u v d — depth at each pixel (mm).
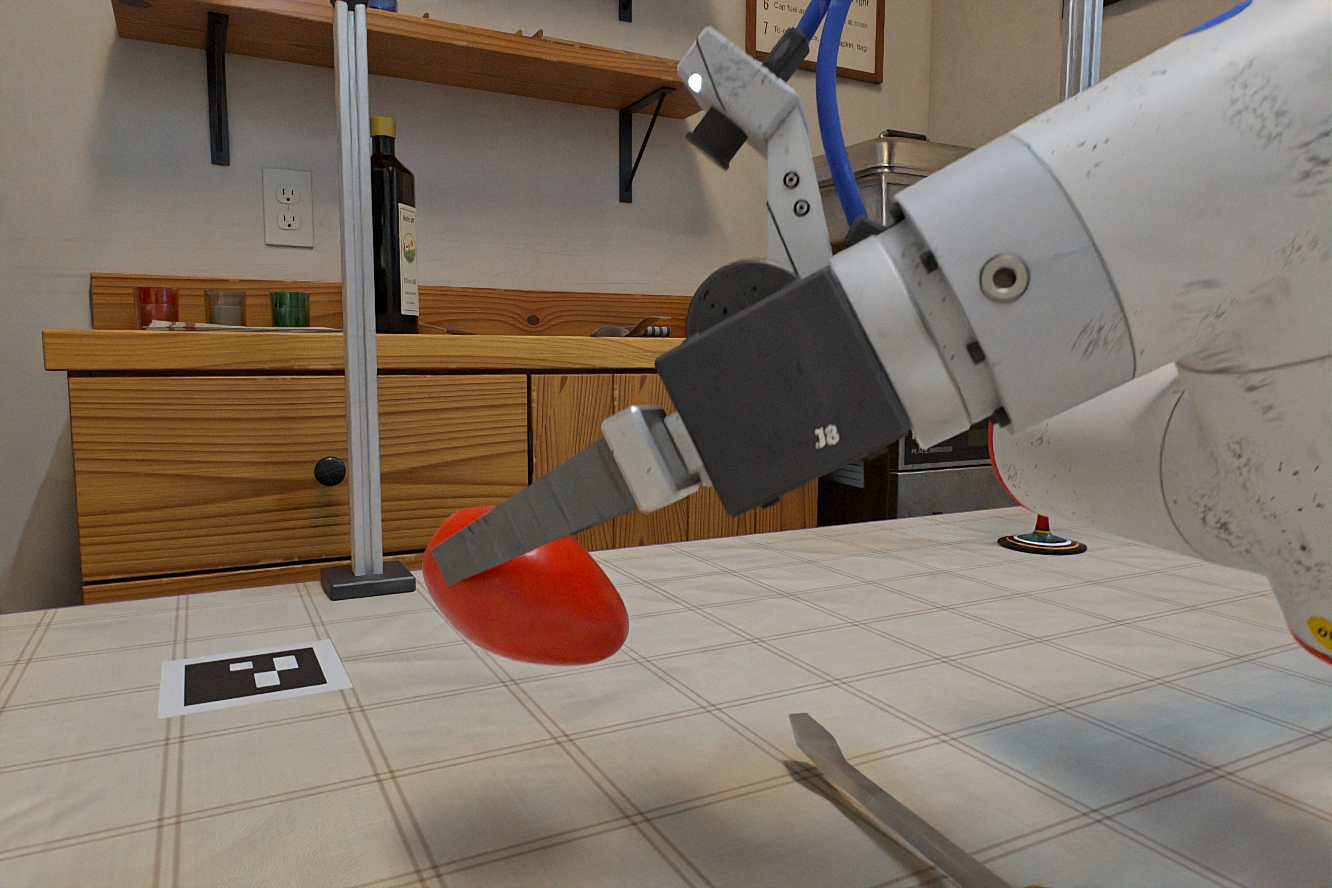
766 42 1719
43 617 593
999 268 224
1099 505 336
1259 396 238
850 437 239
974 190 233
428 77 1410
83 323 1252
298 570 923
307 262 1381
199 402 865
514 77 1408
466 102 1471
